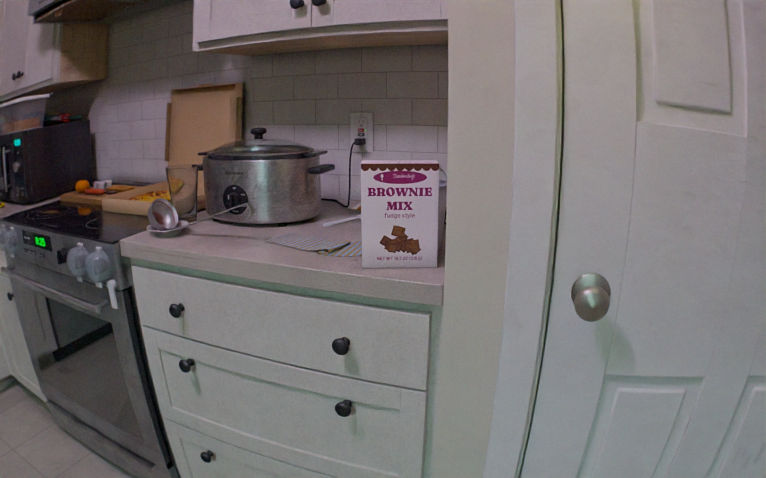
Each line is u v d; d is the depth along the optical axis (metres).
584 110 0.668
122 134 1.844
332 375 0.981
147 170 1.829
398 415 0.957
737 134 0.590
